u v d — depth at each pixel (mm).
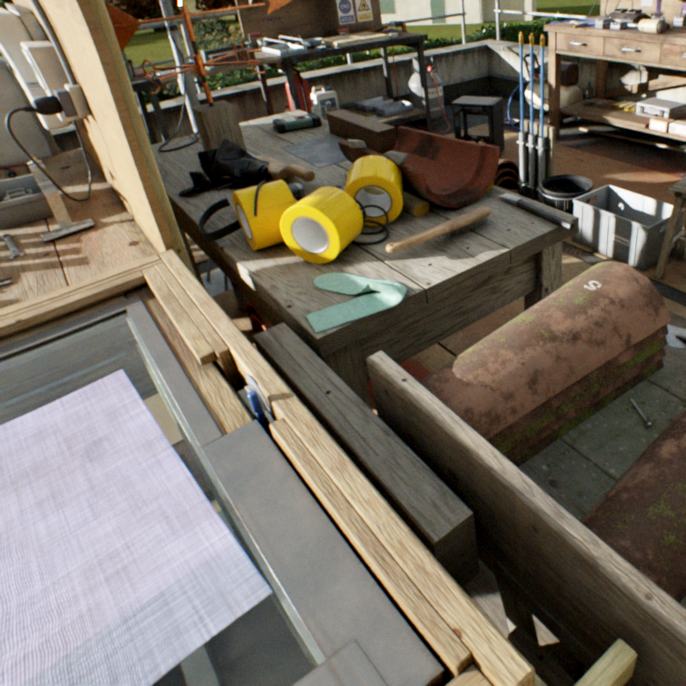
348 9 4529
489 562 732
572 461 843
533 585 656
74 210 1486
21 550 542
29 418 700
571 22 4142
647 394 959
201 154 1551
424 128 4951
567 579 582
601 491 796
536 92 4913
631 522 688
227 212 1386
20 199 1392
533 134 3195
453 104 4055
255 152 1794
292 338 926
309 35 4403
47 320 909
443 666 451
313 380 833
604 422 907
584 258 2835
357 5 4566
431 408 713
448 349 2228
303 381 832
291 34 4308
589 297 922
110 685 438
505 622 1035
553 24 4168
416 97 4891
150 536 548
